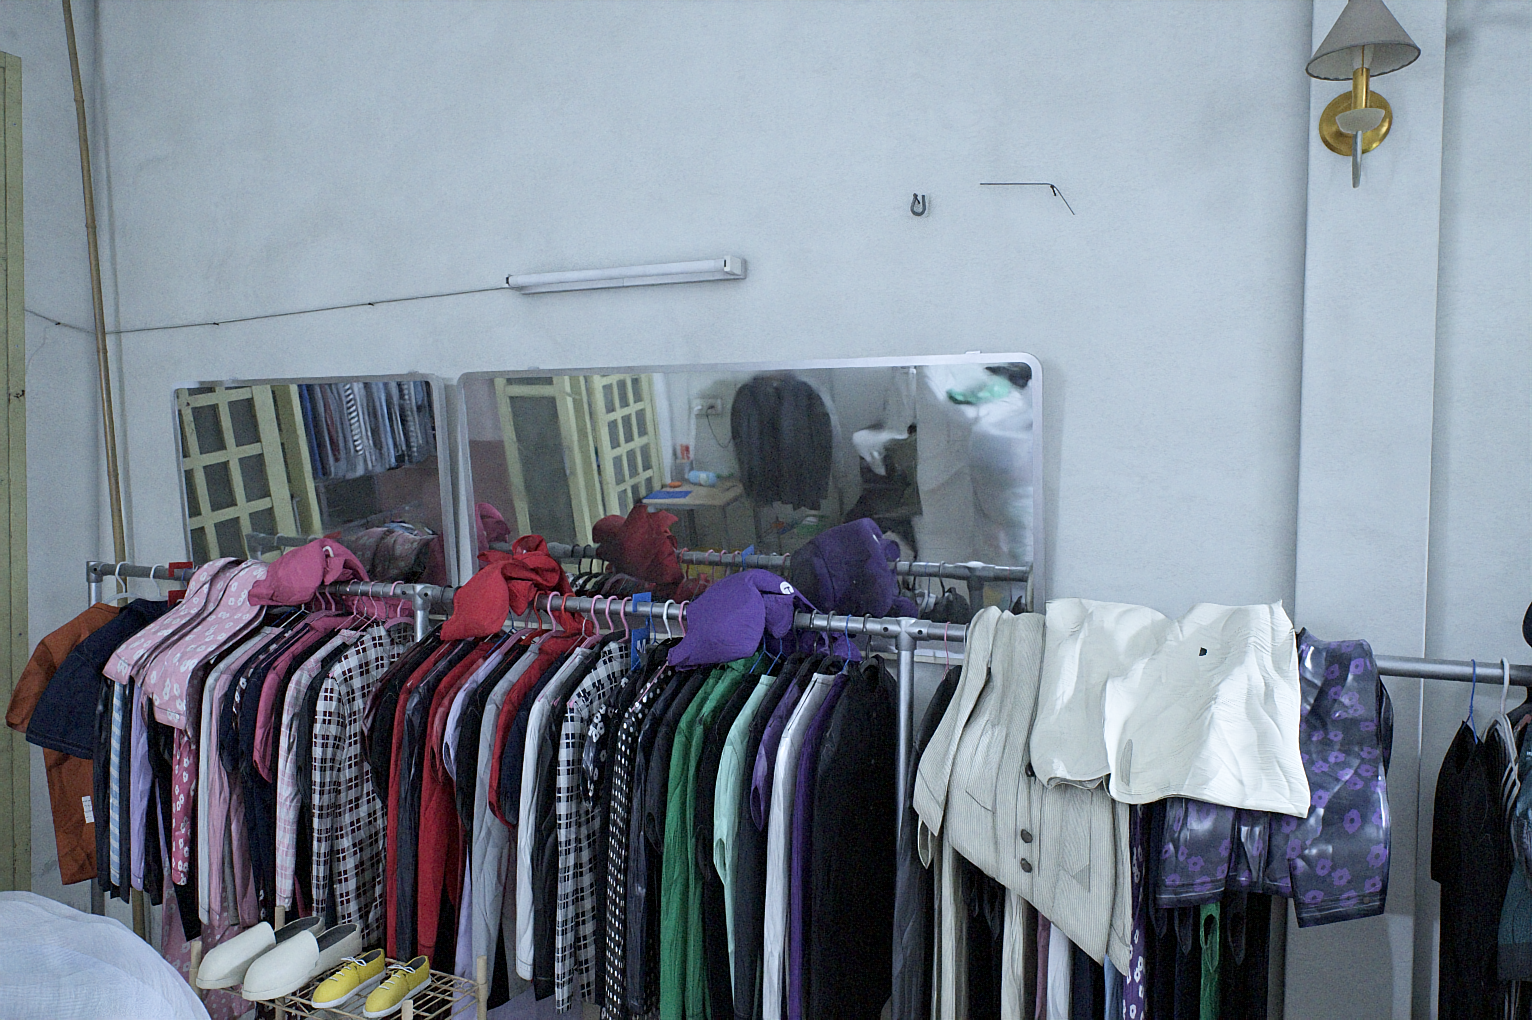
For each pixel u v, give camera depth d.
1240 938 1.591
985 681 1.844
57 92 3.266
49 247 3.257
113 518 3.274
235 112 3.111
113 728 2.583
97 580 2.975
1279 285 1.990
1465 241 1.867
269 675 2.409
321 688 2.330
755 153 2.427
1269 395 2.002
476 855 2.139
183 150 3.206
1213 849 1.524
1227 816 1.526
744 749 1.953
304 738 2.319
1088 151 2.125
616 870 1.990
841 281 2.349
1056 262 2.157
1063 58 2.141
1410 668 1.657
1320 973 1.920
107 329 3.372
